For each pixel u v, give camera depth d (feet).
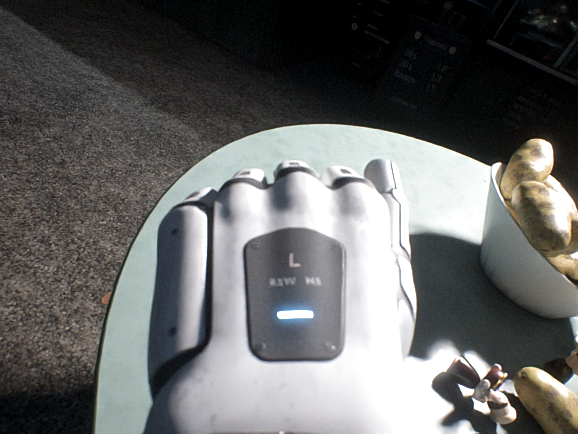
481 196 2.073
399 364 0.292
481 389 0.980
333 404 0.256
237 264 0.344
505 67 11.987
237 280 0.331
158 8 12.703
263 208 0.398
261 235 0.370
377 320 0.309
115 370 0.820
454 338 1.210
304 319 0.302
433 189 1.951
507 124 12.581
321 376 0.270
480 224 1.831
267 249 0.356
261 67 11.633
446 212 1.813
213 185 1.408
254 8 10.945
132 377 0.821
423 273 1.409
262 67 11.615
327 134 2.043
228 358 0.281
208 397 0.260
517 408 1.080
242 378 0.269
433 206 1.817
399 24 12.119
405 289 0.377
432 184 1.991
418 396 1.009
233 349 0.287
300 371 0.272
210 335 0.304
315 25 12.960
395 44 12.482
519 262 1.289
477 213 1.907
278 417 0.250
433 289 1.358
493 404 0.994
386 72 10.697
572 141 11.902
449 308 1.309
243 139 1.726
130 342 0.876
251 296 0.319
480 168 2.378
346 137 2.091
